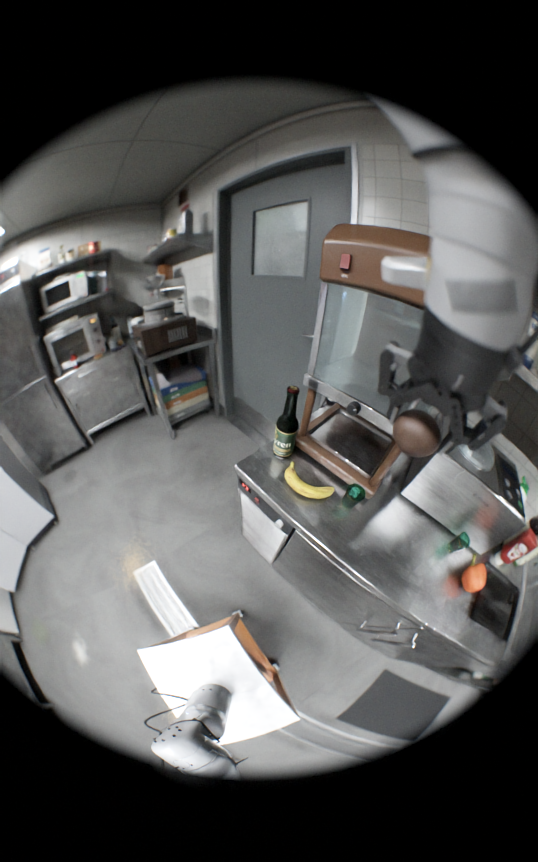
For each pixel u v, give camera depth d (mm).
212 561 984
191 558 986
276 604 799
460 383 82
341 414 677
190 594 816
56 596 533
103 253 917
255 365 1421
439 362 90
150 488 1332
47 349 1018
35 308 746
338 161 251
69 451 1353
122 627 565
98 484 1294
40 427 1045
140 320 1269
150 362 1213
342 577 378
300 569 574
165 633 608
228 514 1229
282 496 488
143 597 749
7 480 553
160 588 815
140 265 1419
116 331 1477
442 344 80
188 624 704
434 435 166
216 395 1812
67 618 454
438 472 348
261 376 1427
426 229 251
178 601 773
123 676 300
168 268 1291
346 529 412
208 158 449
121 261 1254
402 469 543
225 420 1946
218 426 1878
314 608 766
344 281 272
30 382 847
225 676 225
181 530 1117
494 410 82
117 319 1615
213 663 255
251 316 1209
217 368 1684
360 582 326
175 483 1386
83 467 1398
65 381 1140
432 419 171
